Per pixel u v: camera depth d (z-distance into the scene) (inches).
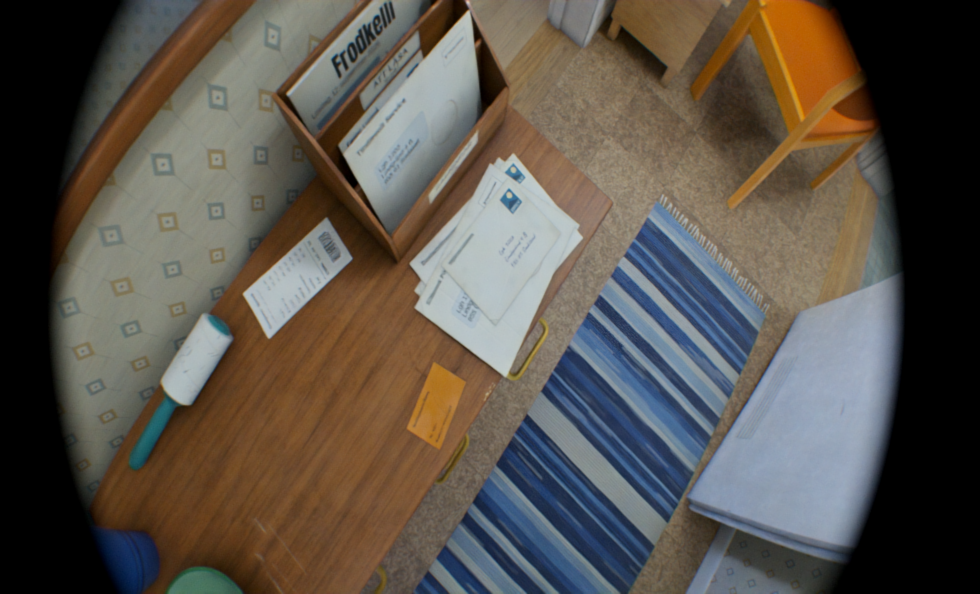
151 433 19.03
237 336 21.60
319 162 18.99
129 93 11.76
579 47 64.92
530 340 54.96
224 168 18.33
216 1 12.60
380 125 17.73
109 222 14.07
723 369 55.16
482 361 21.94
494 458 51.75
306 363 21.50
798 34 47.30
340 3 18.72
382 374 21.57
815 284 58.69
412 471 20.67
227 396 20.94
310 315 22.02
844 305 46.92
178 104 14.33
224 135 17.26
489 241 23.06
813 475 34.19
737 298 57.37
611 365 54.59
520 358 54.42
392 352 21.82
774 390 49.83
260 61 16.72
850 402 35.40
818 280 58.86
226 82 15.79
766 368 55.62
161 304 19.15
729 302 57.16
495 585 48.55
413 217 20.73
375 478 20.52
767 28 45.88
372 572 19.63
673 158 61.60
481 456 51.73
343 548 19.76
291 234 22.88
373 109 19.62
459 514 50.23
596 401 53.56
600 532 50.28
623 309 56.22
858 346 39.34
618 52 65.15
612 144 61.51
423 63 17.95
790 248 59.66
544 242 23.19
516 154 24.49
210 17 12.64
